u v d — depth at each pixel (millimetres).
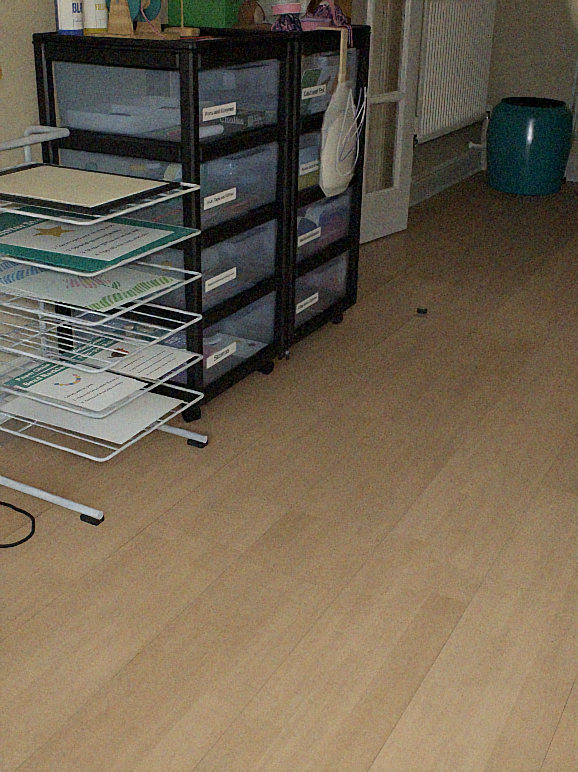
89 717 1238
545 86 4450
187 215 1813
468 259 3247
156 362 1801
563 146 4117
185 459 1895
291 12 2036
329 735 1218
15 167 1838
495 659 1360
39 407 1804
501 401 2180
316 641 1390
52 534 1636
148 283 1705
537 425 2068
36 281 1704
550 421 2088
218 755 1183
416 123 3617
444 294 2890
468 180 4478
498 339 2547
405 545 1628
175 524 1674
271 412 2102
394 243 3414
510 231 3612
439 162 4222
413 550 1614
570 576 1551
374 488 1804
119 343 1887
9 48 1838
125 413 1787
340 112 2130
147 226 1747
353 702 1275
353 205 2494
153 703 1265
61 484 1793
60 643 1373
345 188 2267
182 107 1730
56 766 1159
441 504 1755
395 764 1175
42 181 1665
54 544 1608
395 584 1524
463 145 4472
